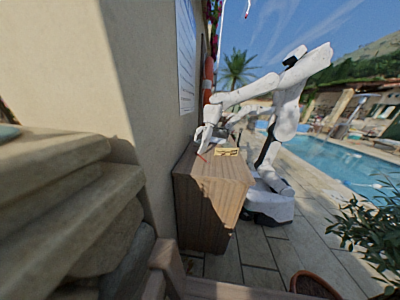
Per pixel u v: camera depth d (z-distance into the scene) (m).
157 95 0.311
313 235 1.040
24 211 0.123
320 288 0.590
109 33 0.160
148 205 0.337
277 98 0.970
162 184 0.413
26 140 0.140
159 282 0.185
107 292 0.236
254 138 4.153
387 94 5.601
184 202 0.573
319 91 7.583
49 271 0.110
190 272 0.757
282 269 0.805
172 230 0.627
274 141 0.886
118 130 0.225
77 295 0.175
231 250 0.891
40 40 0.166
